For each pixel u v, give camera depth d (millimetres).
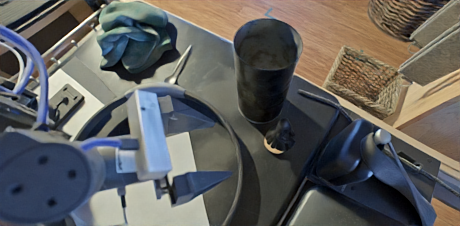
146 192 415
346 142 330
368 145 296
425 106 579
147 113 212
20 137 140
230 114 482
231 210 377
